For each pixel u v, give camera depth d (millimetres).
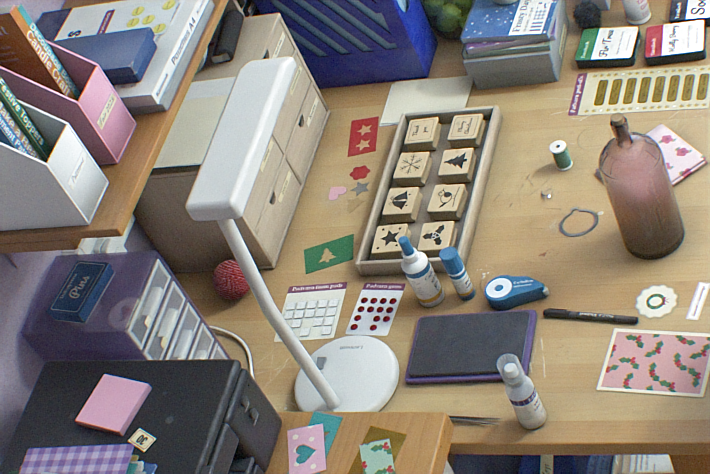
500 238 2145
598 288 2011
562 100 2301
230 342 2202
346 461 1799
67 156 1710
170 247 2300
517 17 2317
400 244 2022
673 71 2253
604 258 2045
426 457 1758
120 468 1683
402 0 2406
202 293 2300
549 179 2192
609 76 2299
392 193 2248
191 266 2328
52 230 1767
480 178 2209
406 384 2020
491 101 2361
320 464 1809
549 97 2317
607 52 2308
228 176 1742
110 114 1798
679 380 1854
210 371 1778
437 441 1769
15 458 1797
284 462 1833
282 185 2319
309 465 1814
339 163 2393
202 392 1758
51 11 2065
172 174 2150
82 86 1815
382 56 2447
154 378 1804
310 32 2446
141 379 1812
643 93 2243
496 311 2051
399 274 2169
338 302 2176
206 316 2260
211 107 2195
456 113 2334
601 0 2397
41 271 2063
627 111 2229
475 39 2325
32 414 1840
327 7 2388
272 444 1835
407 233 2195
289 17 2429
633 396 1865
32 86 1730
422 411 1977
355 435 1822
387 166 2299
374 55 2449
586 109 2266
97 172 1766
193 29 1925
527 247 2113
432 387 2000
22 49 1736
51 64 1761
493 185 2227
